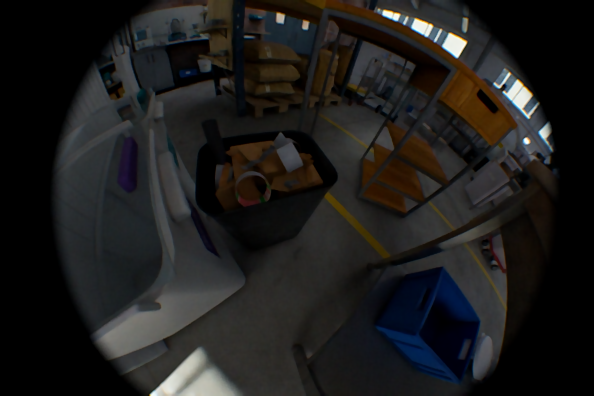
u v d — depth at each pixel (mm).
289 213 426
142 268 400
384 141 1776
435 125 3582
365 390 271
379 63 1860
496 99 244
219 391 281
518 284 84
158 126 320
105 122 240
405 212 993
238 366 379
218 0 512
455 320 369
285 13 1158
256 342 462
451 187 1635
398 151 654
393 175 898
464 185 1892
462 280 804
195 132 1124
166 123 1144
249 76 1295
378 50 3428
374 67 3941
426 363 257
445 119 2930
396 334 319
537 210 88
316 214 896
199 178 310
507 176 999
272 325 520
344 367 327
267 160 411
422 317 286
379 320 422
